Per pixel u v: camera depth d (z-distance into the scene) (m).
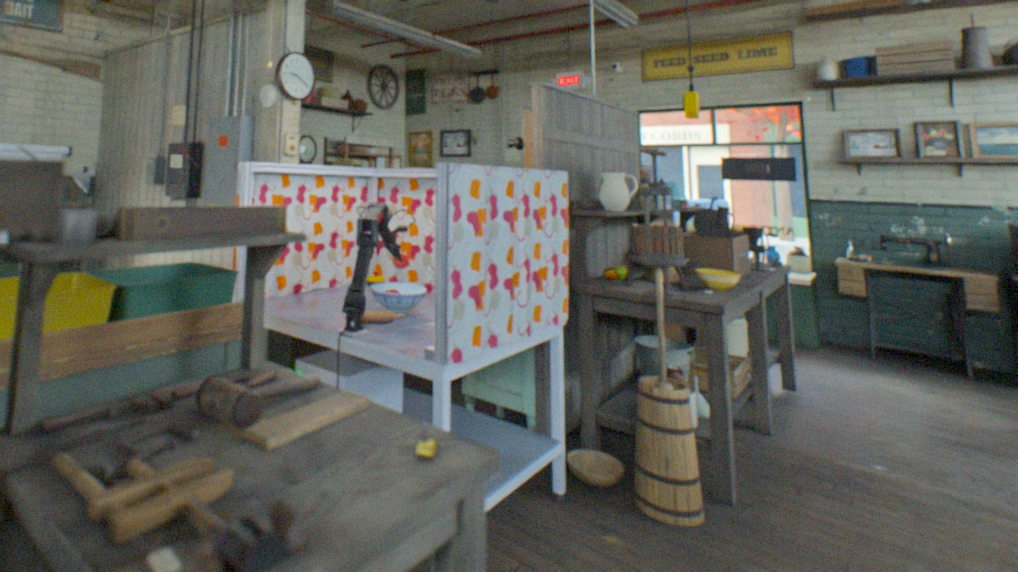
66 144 5.013
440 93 8.090
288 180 2.855
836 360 4.431
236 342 1.645
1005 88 4.433
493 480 2.038
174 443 1.049
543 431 2.653
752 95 5.559
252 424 1.149
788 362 3.748
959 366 4.374
